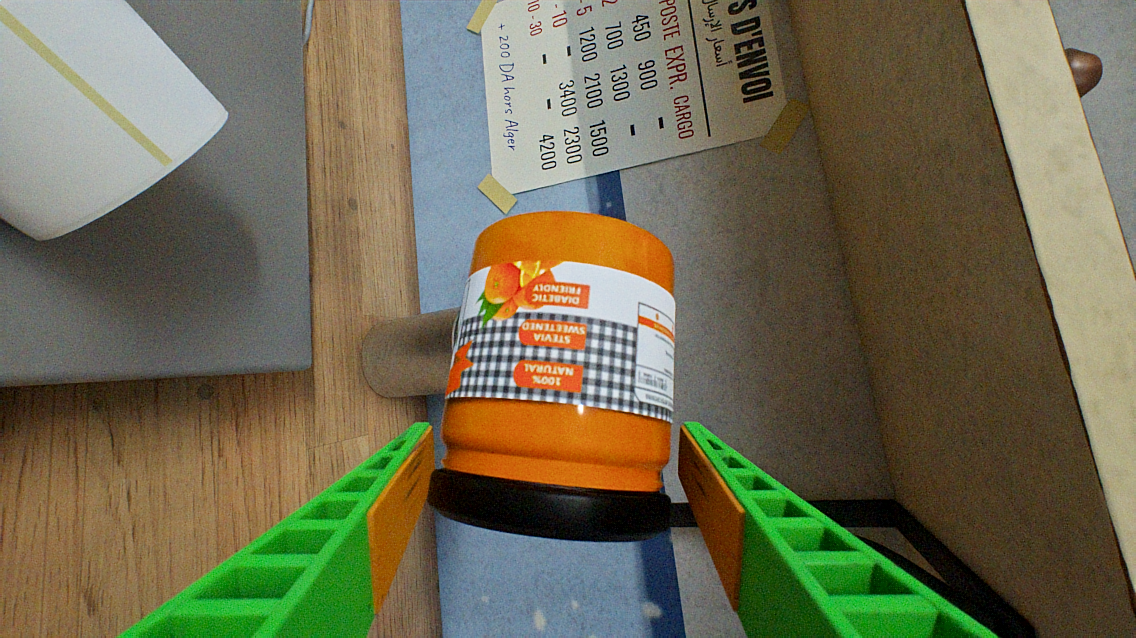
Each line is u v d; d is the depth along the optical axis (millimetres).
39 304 162
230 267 228
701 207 396
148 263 196
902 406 277
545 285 116
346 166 409
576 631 391
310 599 65
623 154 423
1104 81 315
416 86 515
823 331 355
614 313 115
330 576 70
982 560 208
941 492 241
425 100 509
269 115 264
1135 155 305
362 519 82
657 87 419
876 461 334
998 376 171
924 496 266
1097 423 132
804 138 375
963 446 208
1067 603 153
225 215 230
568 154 442
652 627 372
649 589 376
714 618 358
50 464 206
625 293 118
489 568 423
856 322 348
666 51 420
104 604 215
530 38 471
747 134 388
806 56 355
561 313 113
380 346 382
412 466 107
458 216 478
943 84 174
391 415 411
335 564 72
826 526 79
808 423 351
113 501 224
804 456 350
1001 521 186
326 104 398
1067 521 146
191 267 211
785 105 380
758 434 362
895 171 230
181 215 211
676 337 391
